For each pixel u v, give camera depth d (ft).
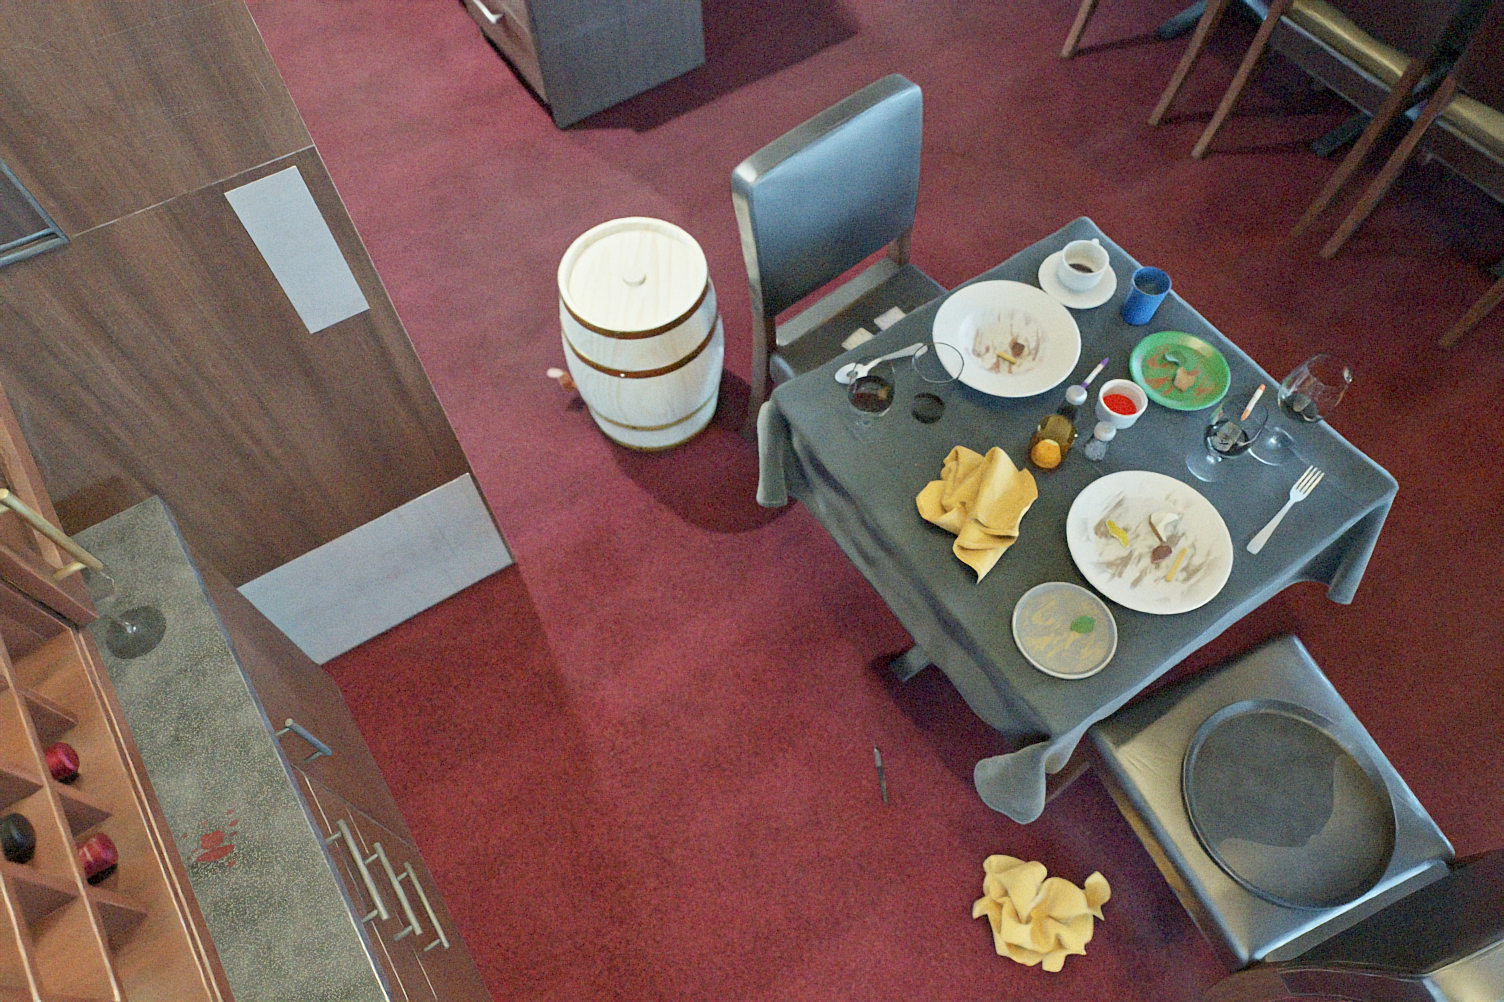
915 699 7.946
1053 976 7.000
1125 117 11.096
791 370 7.577
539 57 10.308
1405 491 8.822
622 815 7.532
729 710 7.912
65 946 2.803
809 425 6.221
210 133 4.486
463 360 9.573
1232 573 5.739
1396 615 8.269
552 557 8.566
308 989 4.305
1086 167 10.739
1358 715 7.873
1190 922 7.164
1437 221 10.315
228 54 4.286
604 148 10.930
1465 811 7.528
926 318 6.626
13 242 4.467
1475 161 8.731
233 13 4.181
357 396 6.111
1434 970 4.244
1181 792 6.024
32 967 2.468
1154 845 6.053
